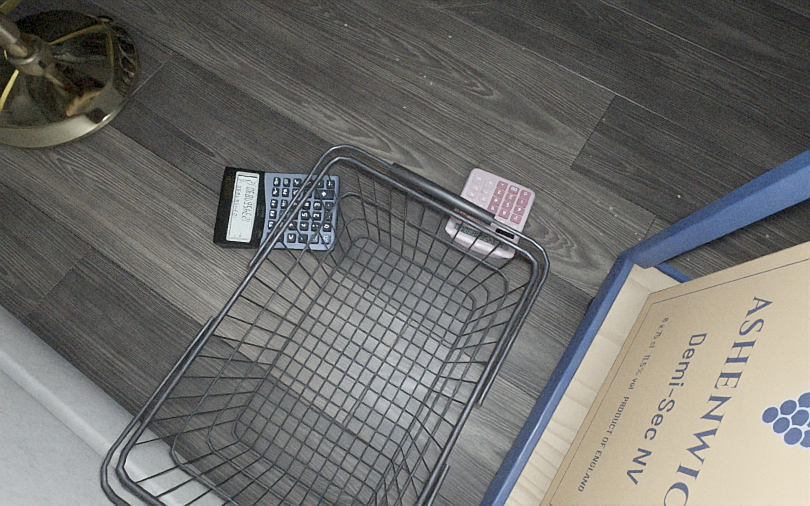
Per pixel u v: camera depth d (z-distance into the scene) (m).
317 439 0.610
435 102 0.776
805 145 0.750
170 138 0.754
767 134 0.756
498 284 0.677
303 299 0.670
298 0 0.846
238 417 0.614
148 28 0.825
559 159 0.742
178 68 0.798
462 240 0.667
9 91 0.732
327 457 0.599
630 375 0.432
